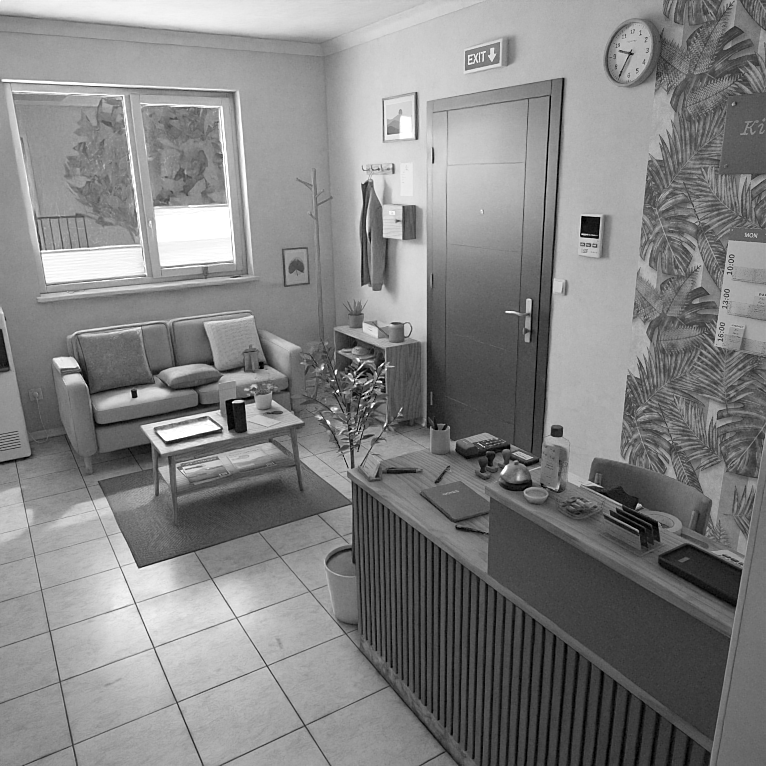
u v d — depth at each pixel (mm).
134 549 3215
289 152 5070
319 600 2808
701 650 1159
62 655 2514
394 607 2163
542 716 1589
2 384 4108
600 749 1434
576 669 1464
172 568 3060
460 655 1871
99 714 2233
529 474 1571
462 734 1931
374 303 5039
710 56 2529
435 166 4074
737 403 2684
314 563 3077
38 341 4488
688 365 2843
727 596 1135
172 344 4622
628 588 1278
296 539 3283
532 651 1589
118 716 2223
